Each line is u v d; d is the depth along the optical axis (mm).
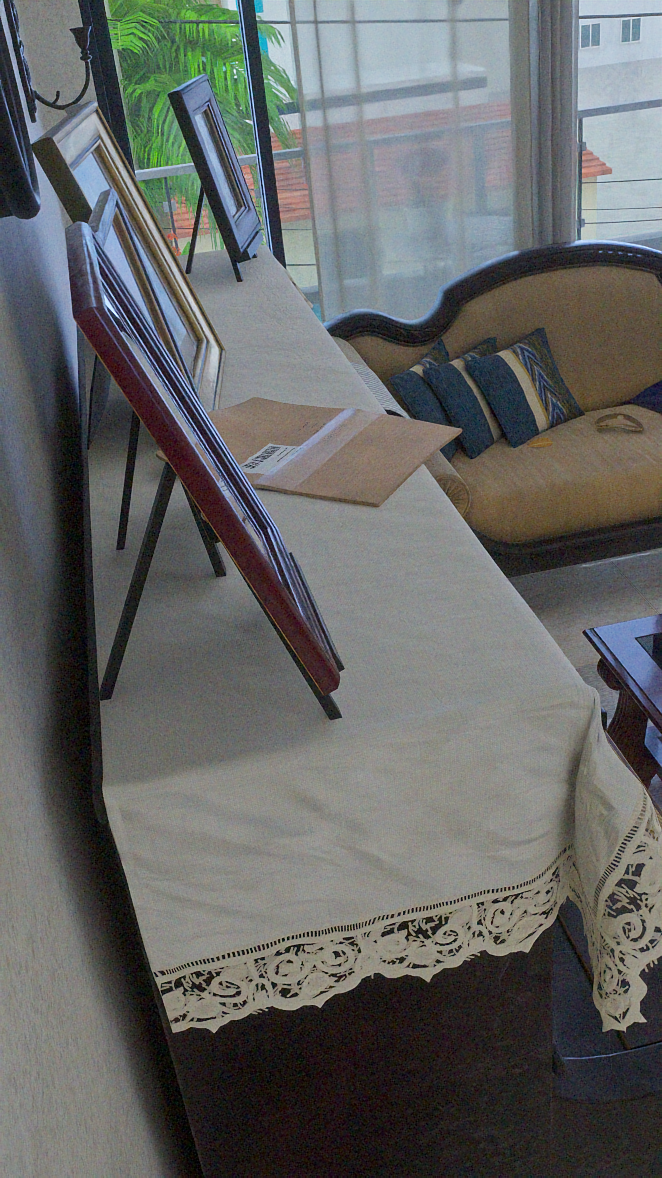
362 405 1338
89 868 951
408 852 835
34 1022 608
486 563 982
